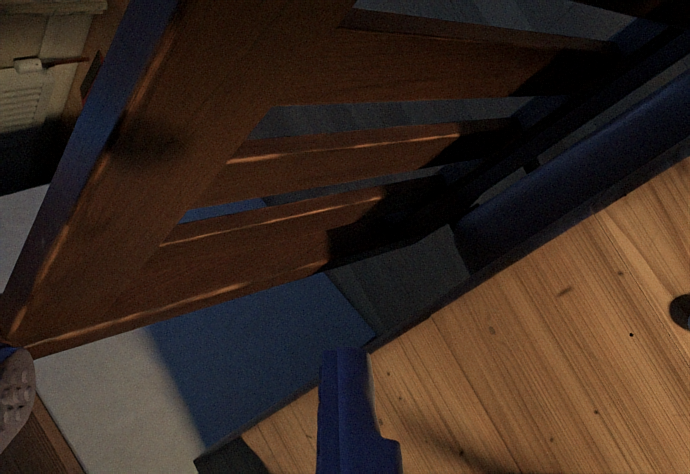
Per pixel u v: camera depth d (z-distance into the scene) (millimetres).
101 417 1123
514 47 331
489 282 392
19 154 2305
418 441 480
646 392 343
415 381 463
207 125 237
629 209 320
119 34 196
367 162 401
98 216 268
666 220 310
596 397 365
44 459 1137
